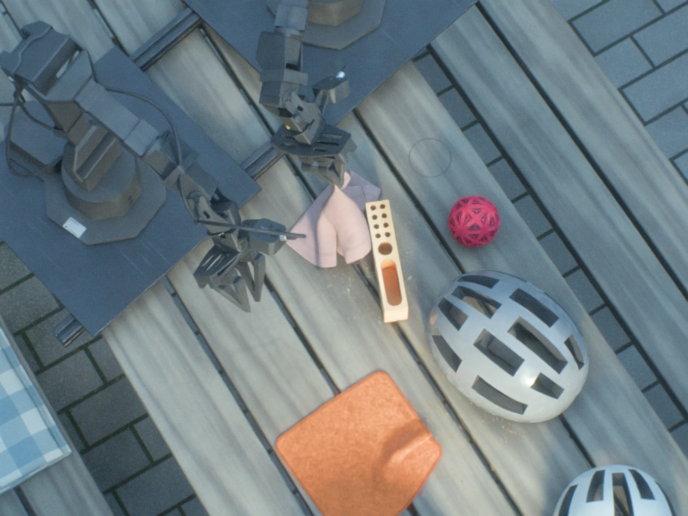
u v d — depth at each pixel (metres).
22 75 2.538
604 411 2.845
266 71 2.656
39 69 2.535
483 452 2.829
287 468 2.822
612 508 2.647
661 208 3.289
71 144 2.779
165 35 3.067
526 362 2.736
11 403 3.153
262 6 3.071
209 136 3.026
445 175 2.994
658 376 3.195
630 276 3.243
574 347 2.785
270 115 3.038
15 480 3.111
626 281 3.240
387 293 2.903
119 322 2.912
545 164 3.324
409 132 3.022
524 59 3.401
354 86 3.014
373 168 3.000
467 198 2.904
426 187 2.987
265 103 2.659
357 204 2.942
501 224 2.961
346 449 2.828
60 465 3.136
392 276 2.914
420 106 3.039
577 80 3.384
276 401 2.861
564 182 3.310
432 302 2.915
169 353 2.892
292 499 2.804
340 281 2.931
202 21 3.095
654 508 2.659
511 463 2.818
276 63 2.646
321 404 2.858
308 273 2.936
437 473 2.815
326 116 2.995
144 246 2.919
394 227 2.962
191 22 3.069
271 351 2.890
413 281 2.928
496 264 2.936
